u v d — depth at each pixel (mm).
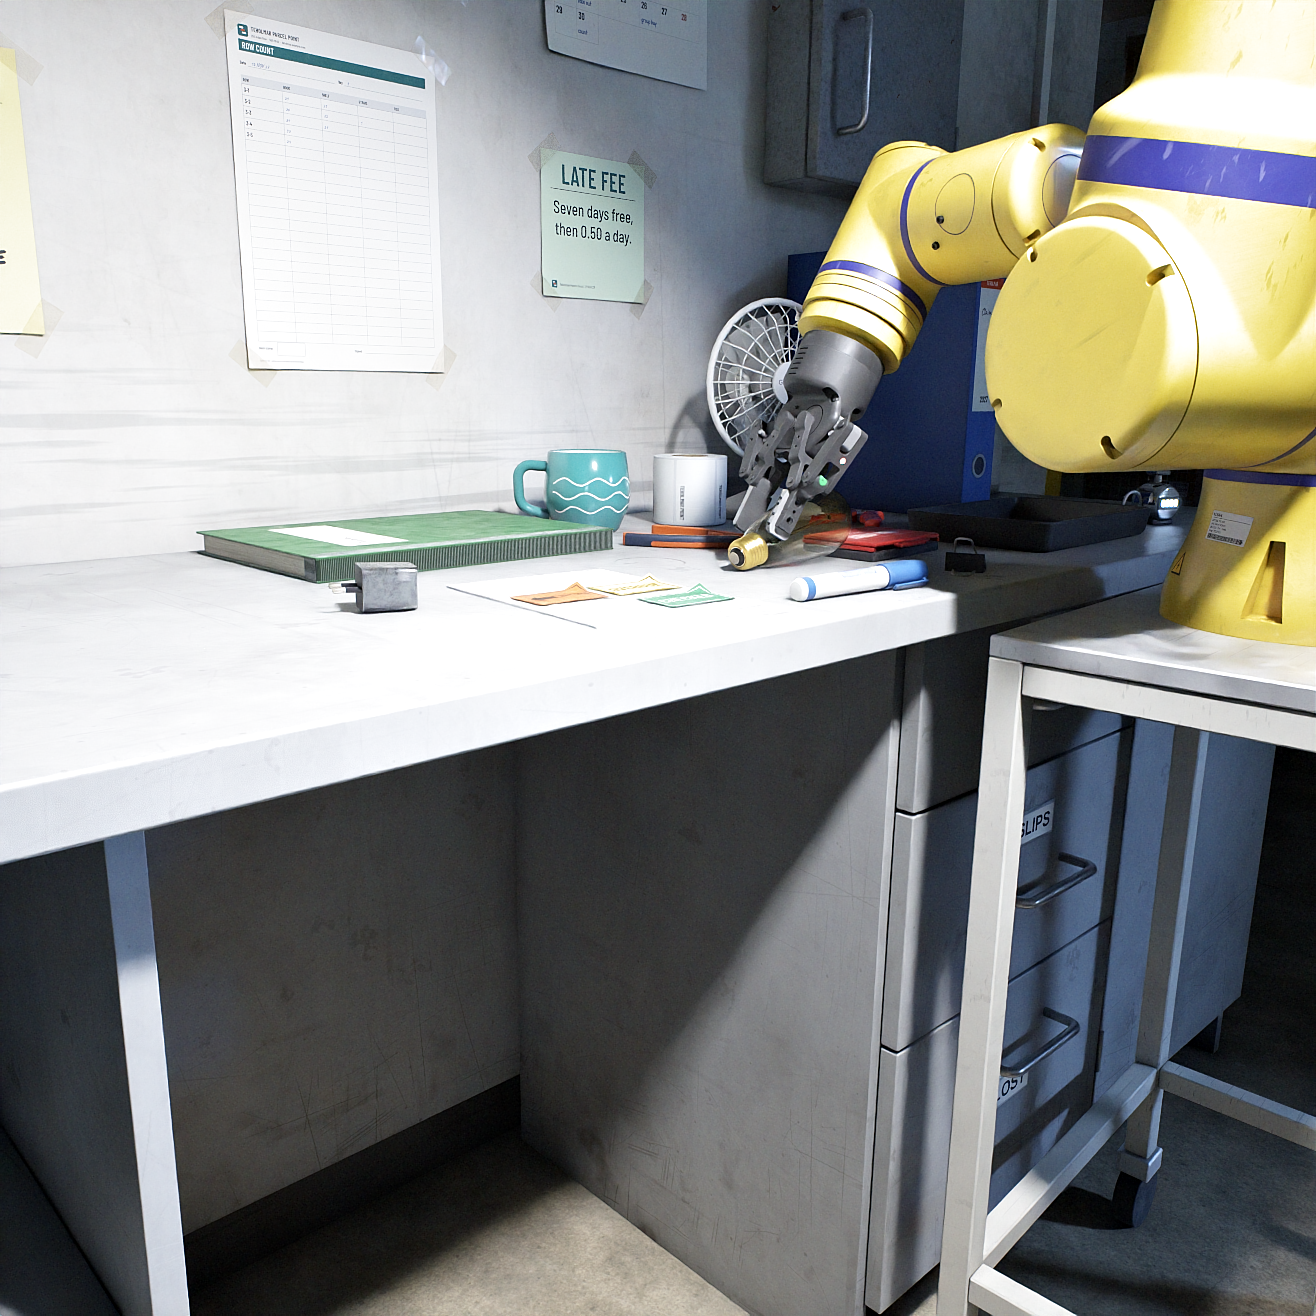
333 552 904
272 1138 1191
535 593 840
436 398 1198
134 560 987
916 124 1519
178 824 1063
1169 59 677
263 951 1146
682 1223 1225
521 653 659
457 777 1272
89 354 964
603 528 1078
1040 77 1830
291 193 1055
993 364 789
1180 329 665
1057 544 1095
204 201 1005
